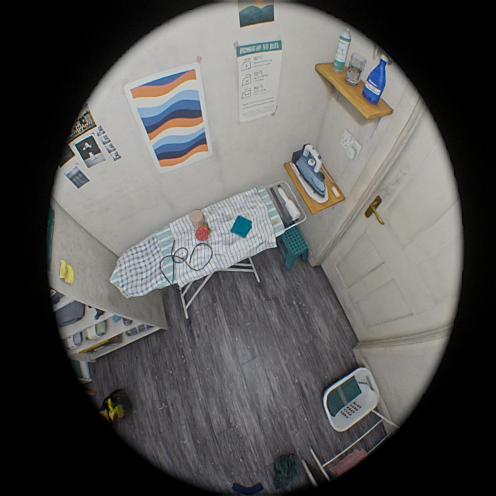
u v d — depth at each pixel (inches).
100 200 33.99
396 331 46.20
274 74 30.95
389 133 29.43
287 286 74.11
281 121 39.97
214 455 52.50
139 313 50.26
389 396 50.27
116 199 35.79
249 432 55.54
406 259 37.93
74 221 33.31
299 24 25.57
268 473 50.57
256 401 59.17
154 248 42.27
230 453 52.93
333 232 55.60
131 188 35.76
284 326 68.46
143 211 41.64
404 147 30.84
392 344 45.02
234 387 60.70
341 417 53.56
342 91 29.20
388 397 50.86
